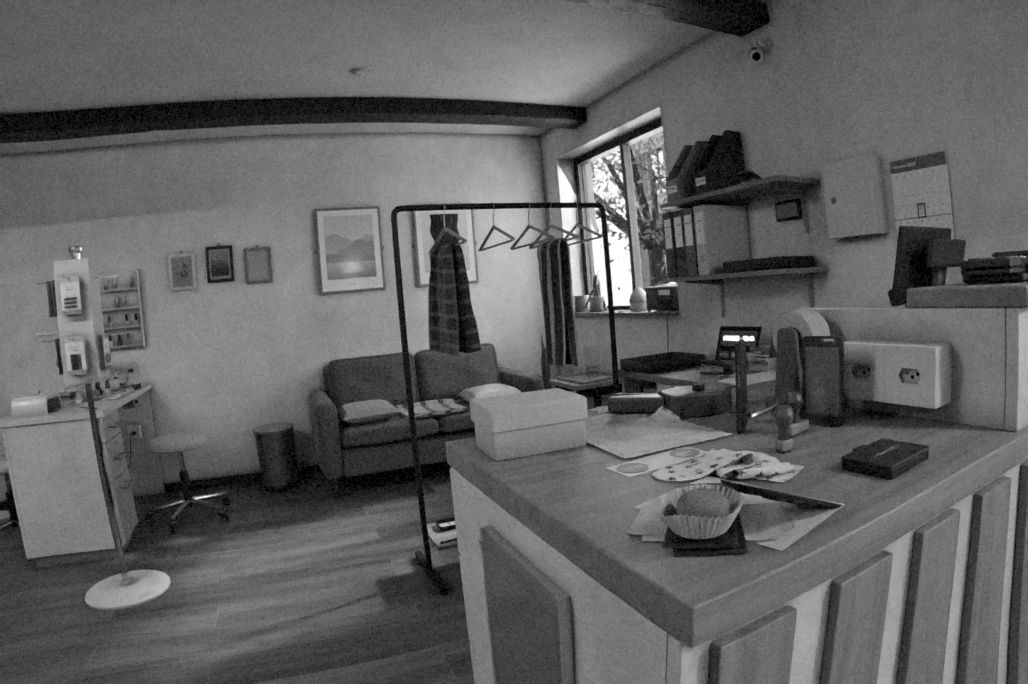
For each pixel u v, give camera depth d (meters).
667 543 0.467
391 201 4.115
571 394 0.873
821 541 0.444
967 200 1.606
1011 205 1.472
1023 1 1.365
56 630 1.774
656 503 0.590
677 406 0.955
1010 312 0.618
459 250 2.235
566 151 4.172
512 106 3.651
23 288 3.166
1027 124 1.397
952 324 0.700
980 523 0.563
